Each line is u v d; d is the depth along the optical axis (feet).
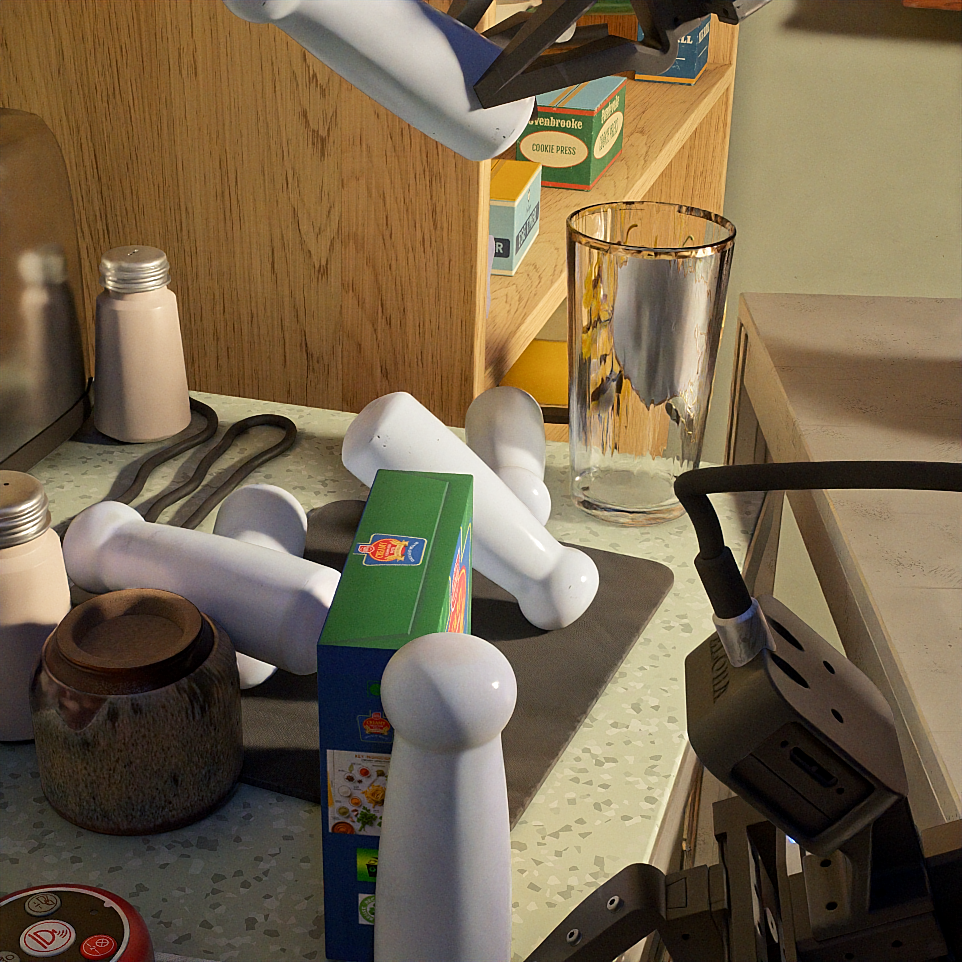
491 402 3.141
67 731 2.100
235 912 2.036
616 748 2.379
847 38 6.881
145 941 1.876
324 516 2.990
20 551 2.238
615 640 2.627
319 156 3.501
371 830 1.870
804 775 1.248
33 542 2.250
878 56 6.876
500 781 1.727
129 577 2.354
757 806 1.254
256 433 3.341
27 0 3.541
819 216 7.202
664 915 1.526
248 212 3.596
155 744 2.101
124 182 3.648
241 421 3.341
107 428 3.261
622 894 1.546
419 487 2.100
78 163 3.661
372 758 1.827
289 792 2.251
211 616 2.273
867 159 7.052
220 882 2.086
